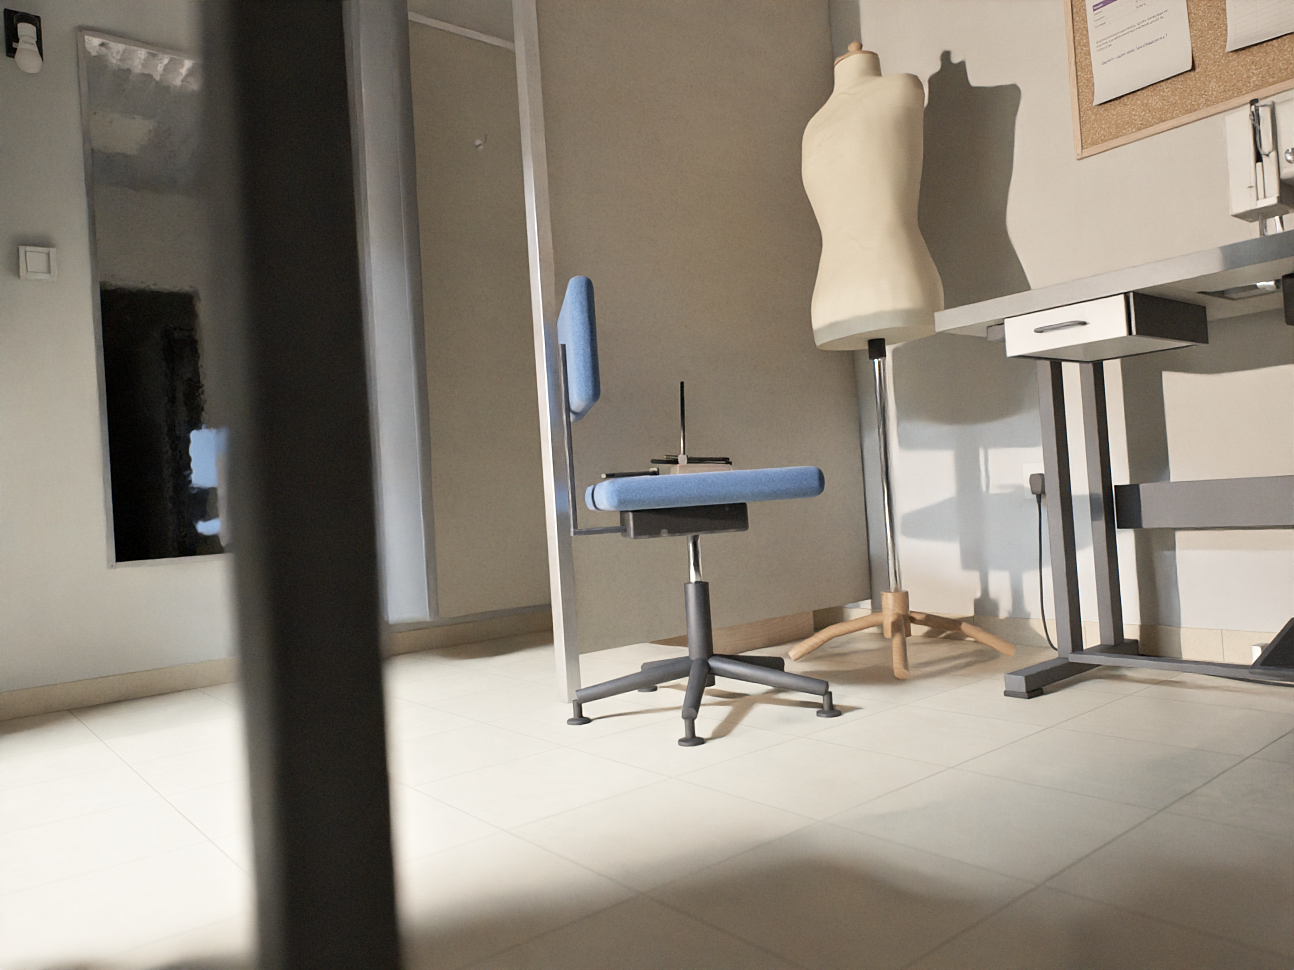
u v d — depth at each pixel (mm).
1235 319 1985
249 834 304
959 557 2523
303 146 297
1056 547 1954
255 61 289
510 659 2710
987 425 2443
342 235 303
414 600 2618
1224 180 1990
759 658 2019
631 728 1783
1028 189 2329
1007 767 1388
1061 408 1968
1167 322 1693
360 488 302
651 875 1077
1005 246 2383
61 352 2429
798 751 1548
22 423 2367
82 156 2485
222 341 304
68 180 2462
